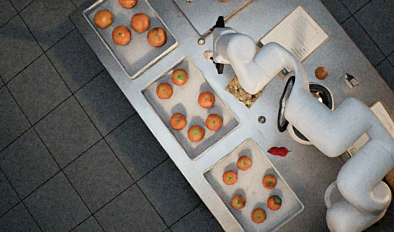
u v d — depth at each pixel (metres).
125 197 2.443
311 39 1.582
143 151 2.465
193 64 1.600
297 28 1.590
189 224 2.401
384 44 2.431
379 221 1.495
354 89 1.548
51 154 2.502
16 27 2.606
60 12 2.594
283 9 1.606
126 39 1.585
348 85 1.521
